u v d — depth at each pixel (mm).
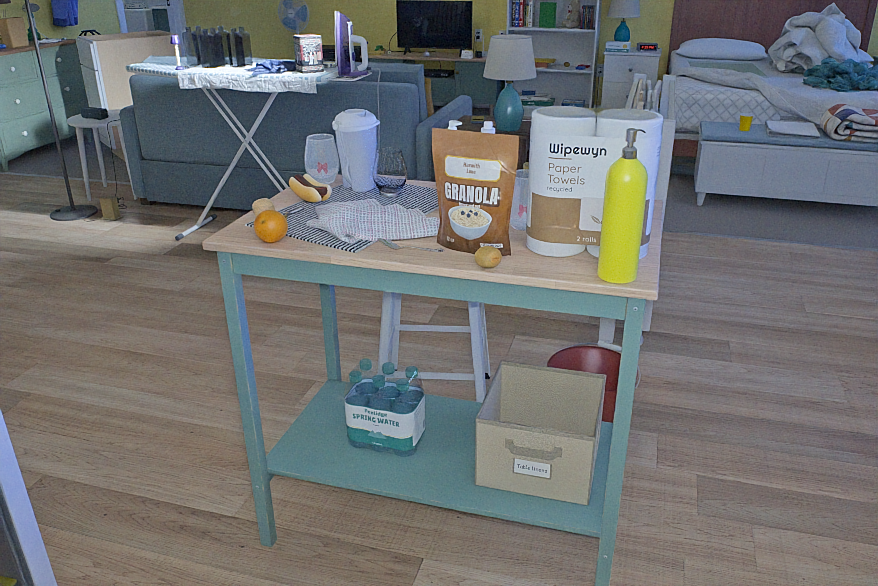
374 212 1615
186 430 2434
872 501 2096
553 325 3090
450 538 1984
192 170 4308
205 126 4161
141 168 4424
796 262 3682
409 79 3867
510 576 1863
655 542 1963
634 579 1849
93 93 5383
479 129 3825
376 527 2023
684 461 2271
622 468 1539
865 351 2872
